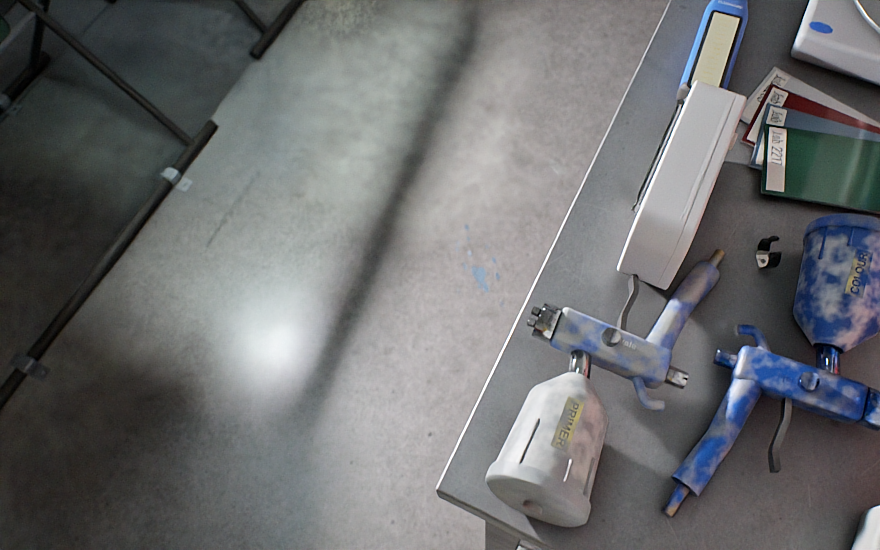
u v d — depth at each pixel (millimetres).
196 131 2046
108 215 1932
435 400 1683
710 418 719
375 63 2137
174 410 1691
